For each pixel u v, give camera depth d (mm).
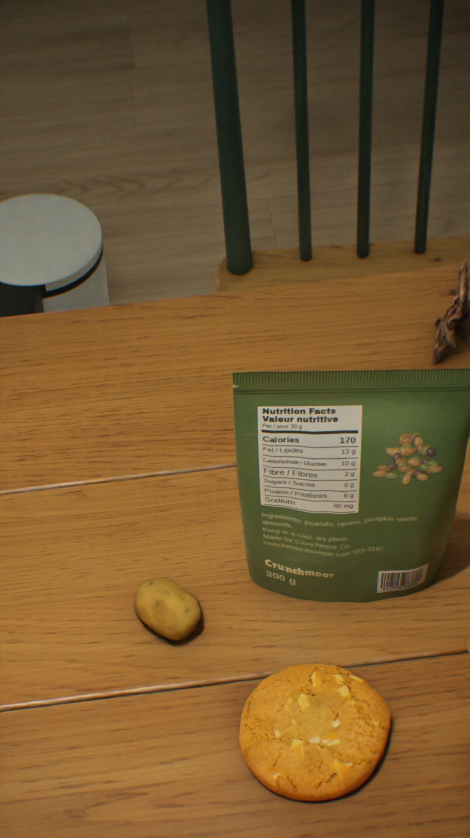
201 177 2474
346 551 1004
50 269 1950
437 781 959
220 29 1481
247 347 1192
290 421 940
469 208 2402
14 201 2033
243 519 1011
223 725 990
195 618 1018
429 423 938
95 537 1087
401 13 2717
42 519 1098
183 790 963
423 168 1605
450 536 1074
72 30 2729
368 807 950
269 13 2734
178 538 1083
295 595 1045
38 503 1107
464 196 2419
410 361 1176
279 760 950
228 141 1561
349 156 2489
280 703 972
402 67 2624
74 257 1962
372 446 947
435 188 2433
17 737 991
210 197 2444
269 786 955
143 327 1210
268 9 2742
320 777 944
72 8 2770
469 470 1109
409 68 2622
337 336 1195
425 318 1203
